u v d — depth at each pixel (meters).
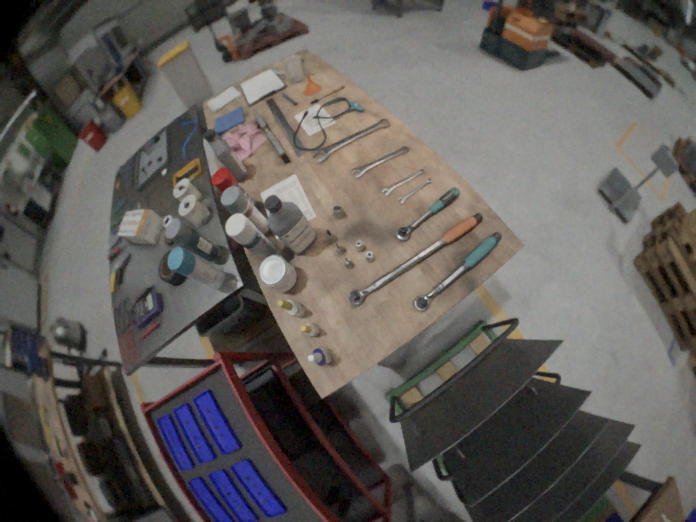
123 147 2.437
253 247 0.618
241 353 0.731
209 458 0.487
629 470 0.862
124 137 2.561
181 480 0.419
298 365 1.238
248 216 0.652
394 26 3.187
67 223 1.933
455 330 1.462
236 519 0.394
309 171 0.854
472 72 2.559
